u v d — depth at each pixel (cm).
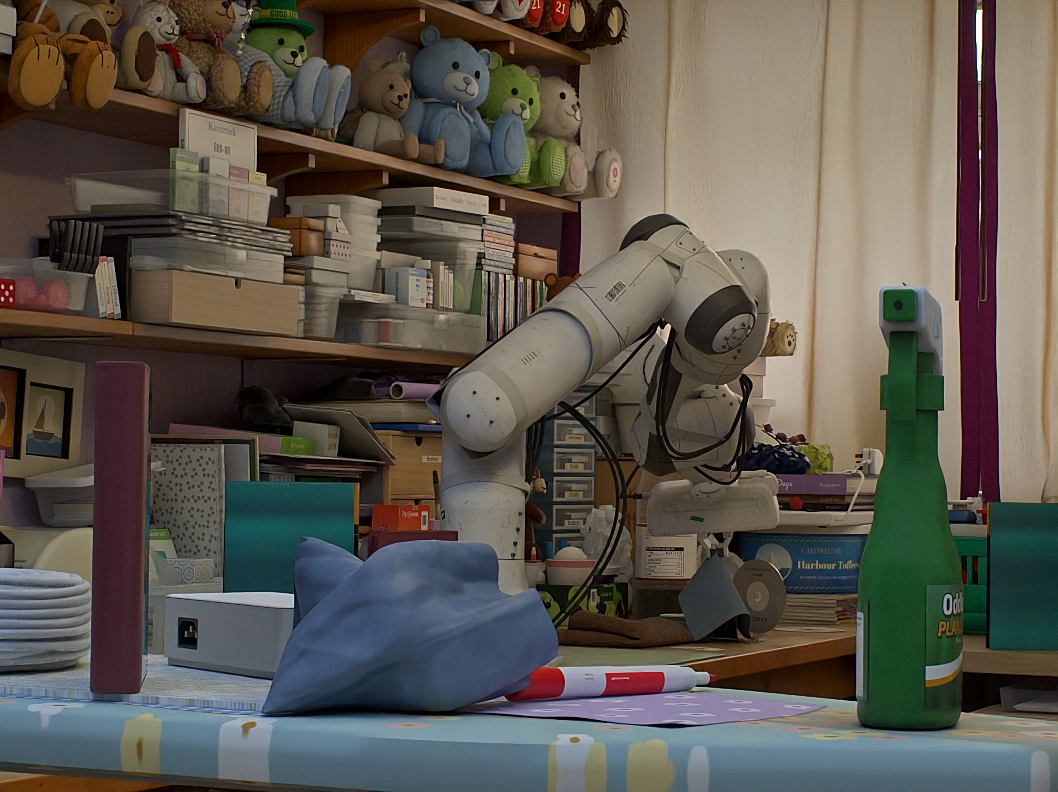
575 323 316.9
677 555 418.3
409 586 129.8
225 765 126.1
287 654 129.3
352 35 430.6
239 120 368.2
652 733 122.4
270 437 375.2
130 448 134.6
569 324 316.9
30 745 131.3
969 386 451.3
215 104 355.8
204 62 361.1
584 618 365.8
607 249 482.7
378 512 394.3
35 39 313.9
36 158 359.8
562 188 461.9
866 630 126.1
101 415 134.6
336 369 437.5
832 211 457.9
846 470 437.9
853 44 458.9
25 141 357.5
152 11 351.3
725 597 374.8
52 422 360.9
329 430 387.2
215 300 353.2
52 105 331.7
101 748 129.3
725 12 473.6
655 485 379.2
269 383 417.3
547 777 120.2
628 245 327.5
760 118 471.3
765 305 336.3
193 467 366.0
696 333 323.1
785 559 433.2
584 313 316.5
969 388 451.3
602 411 460.0
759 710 134.5
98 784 213.4
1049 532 397.2
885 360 460.8
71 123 362.0
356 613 128.8
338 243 395.1
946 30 451.2
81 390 365.3
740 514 374.9
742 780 119.6
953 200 451.9
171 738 127.6
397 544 131.4
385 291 412.7
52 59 314.9
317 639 128.8
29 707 132.3
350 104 442.0
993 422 448.4
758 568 400.2
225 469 370.0
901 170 460.4
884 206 461.4
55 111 349.9
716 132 473.4
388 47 454.6
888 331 125.8
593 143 482.5
